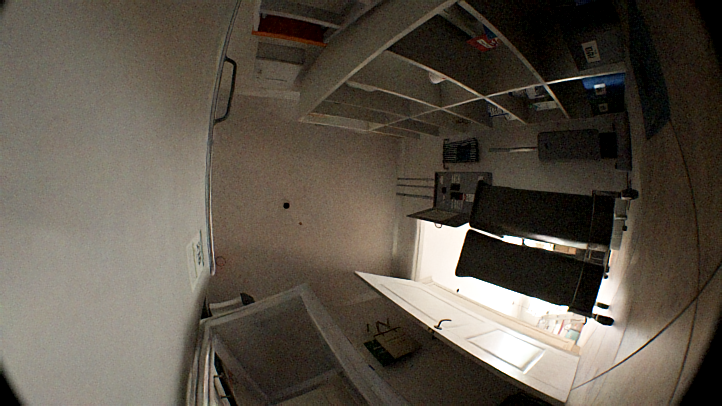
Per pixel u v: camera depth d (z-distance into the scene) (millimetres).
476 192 1130
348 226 2544
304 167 2290
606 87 504
